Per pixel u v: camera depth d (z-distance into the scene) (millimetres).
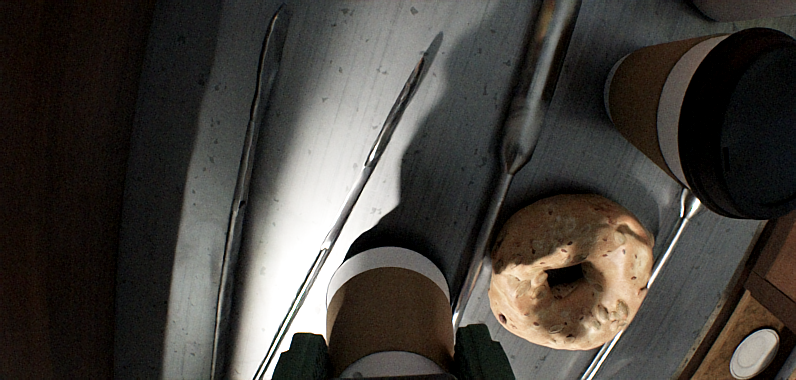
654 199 241
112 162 223
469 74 223
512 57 219
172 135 235
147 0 203
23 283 167
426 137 233
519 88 212
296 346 159
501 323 249
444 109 228
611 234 217
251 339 275
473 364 147
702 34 211
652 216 244
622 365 277
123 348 282
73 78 167
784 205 128
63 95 164
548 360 276
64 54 156
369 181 241
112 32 184
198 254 257
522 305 235
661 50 167
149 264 260
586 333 236
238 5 213
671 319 266
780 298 999
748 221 244
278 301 265
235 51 221
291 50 220
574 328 236
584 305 235
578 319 237
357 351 170
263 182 242
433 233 249
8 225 150
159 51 221
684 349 274
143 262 260
